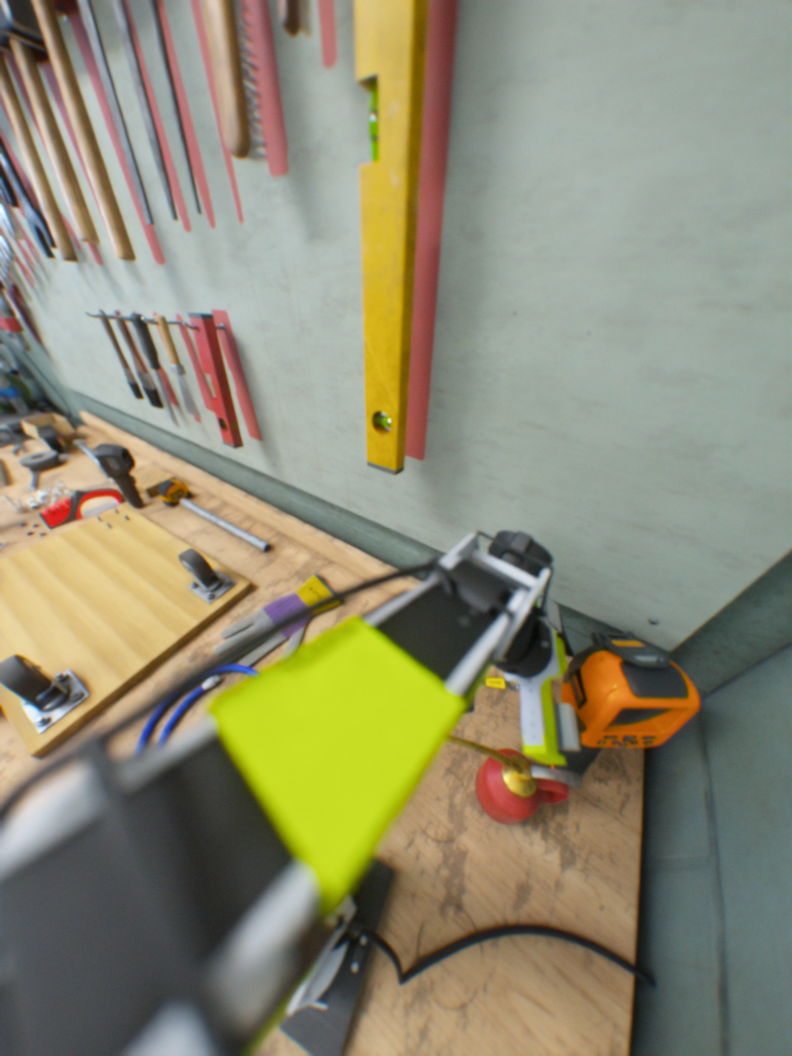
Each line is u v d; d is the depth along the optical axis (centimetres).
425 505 48.5
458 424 37.9
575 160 21.3
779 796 27.0
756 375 22.0
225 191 38.1
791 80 15.2
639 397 26.6
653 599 35.8
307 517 79.3
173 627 59.1
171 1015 5.4
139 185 38.5
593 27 17.7
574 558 38.8
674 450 27.2
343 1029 27.0
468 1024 28.1
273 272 40.8
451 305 31.1
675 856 35.0
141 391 78.3
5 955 5.5
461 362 33.6
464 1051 27.0
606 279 23.8
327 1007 28.0
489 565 26.5
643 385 26.0
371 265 27.6
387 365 32.0
